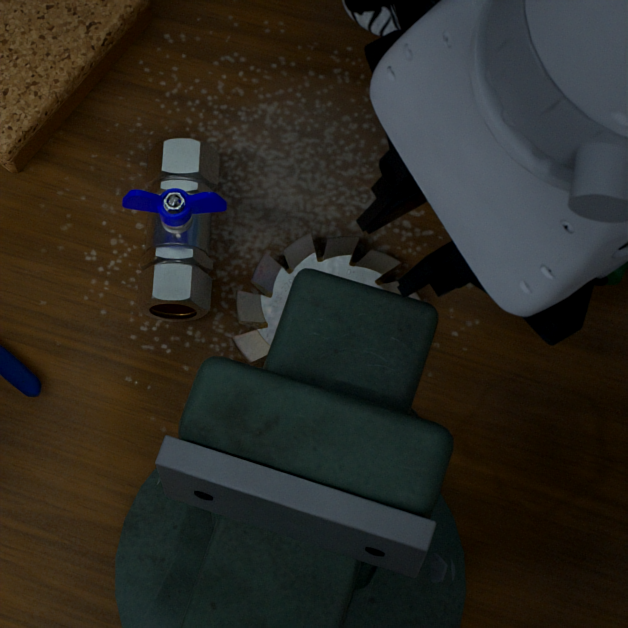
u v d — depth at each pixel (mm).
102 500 764
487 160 503
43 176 815
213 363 621
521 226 507
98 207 806
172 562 729
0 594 757
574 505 736
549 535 734
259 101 812
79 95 814
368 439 604
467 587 732
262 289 776
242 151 805
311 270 660
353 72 810
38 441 776
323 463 603
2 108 796
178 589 725
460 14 483
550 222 492
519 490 741
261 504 610
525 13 431
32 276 800
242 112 811
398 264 768
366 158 796
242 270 788
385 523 592
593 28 398
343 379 644
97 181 810
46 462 772
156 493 744
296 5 824
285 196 796
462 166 520
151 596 727
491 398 755
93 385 780
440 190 545
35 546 761
